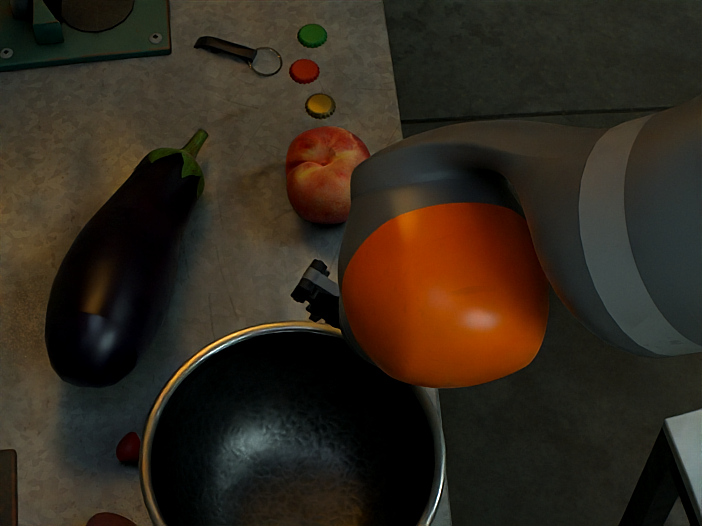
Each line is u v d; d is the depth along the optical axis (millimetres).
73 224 1590
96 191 1602
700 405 2375
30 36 1669
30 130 1637
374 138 1599
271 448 1470
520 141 934
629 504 1635
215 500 1451
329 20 1660
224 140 1612
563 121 2581
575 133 914
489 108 2601
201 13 1676
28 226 1593
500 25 2664
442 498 1451
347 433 1457
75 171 1613
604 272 856
